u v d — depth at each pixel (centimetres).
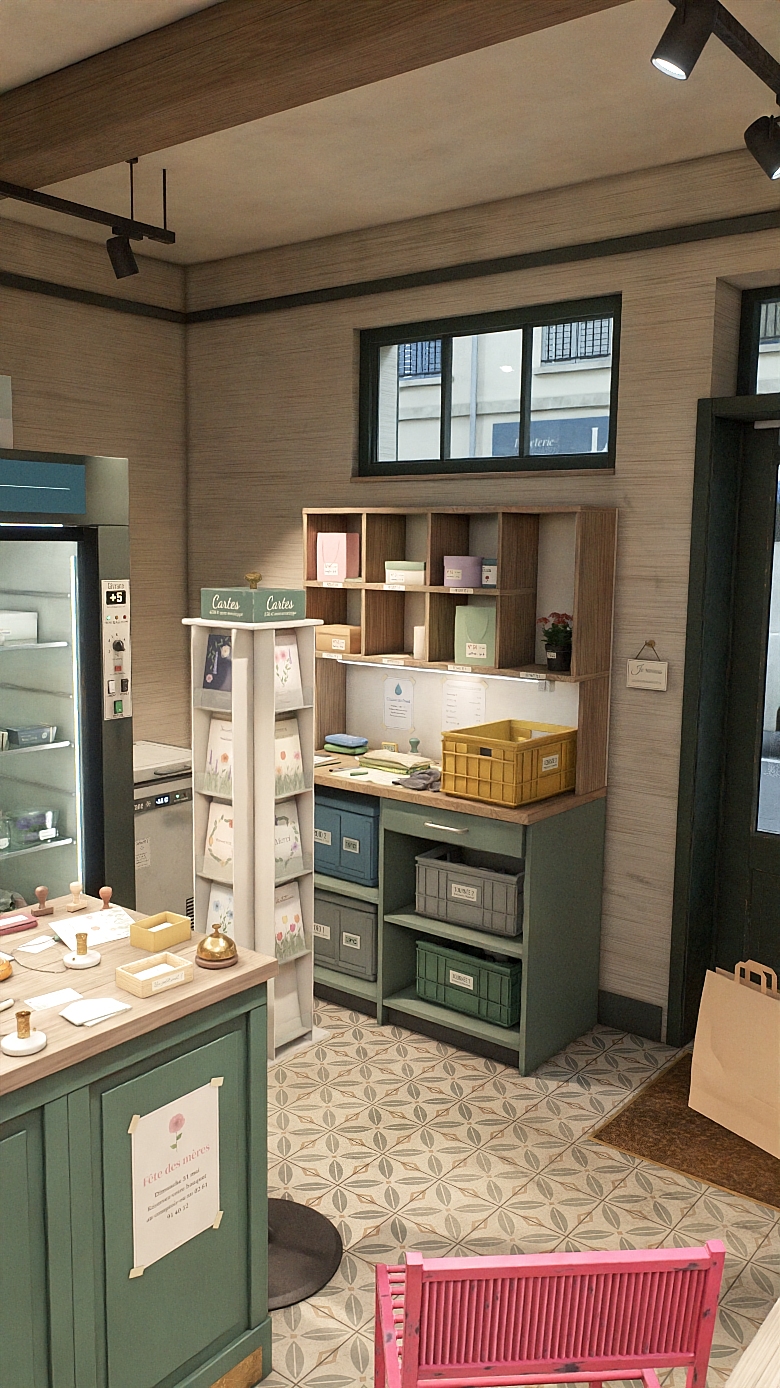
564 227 384.1
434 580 401.5
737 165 345.4
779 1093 315.6
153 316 488.9
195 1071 208.1
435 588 397.5
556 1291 144.0
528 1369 146.8
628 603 382.6
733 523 378.7
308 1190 298.4
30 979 208.8
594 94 304.3
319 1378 231.5
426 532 429.0
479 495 416.3
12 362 438.5
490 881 375.3
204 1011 207.4
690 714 371.0
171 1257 207.6
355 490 453.3
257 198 401.0
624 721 387.9
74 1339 190.1
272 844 244.8
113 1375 198.8
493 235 401.8
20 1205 179.4
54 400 455.3
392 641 434.8
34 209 418.1
